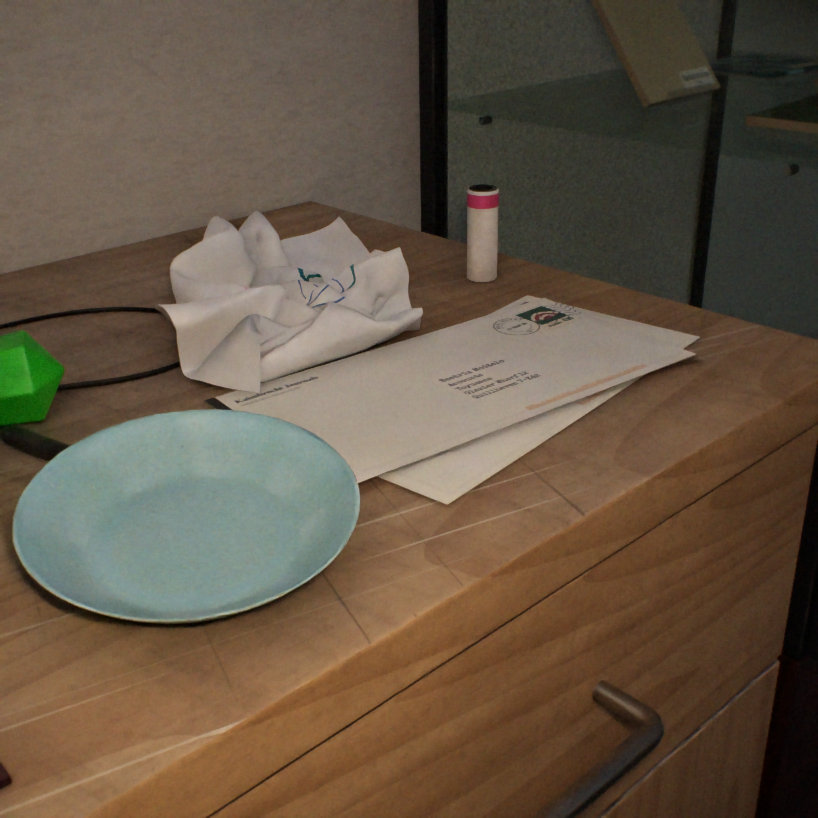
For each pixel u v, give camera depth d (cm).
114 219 74.4
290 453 40.6
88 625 34.6
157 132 74.6
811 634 77.2
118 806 28.1
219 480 40.7
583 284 64.4
